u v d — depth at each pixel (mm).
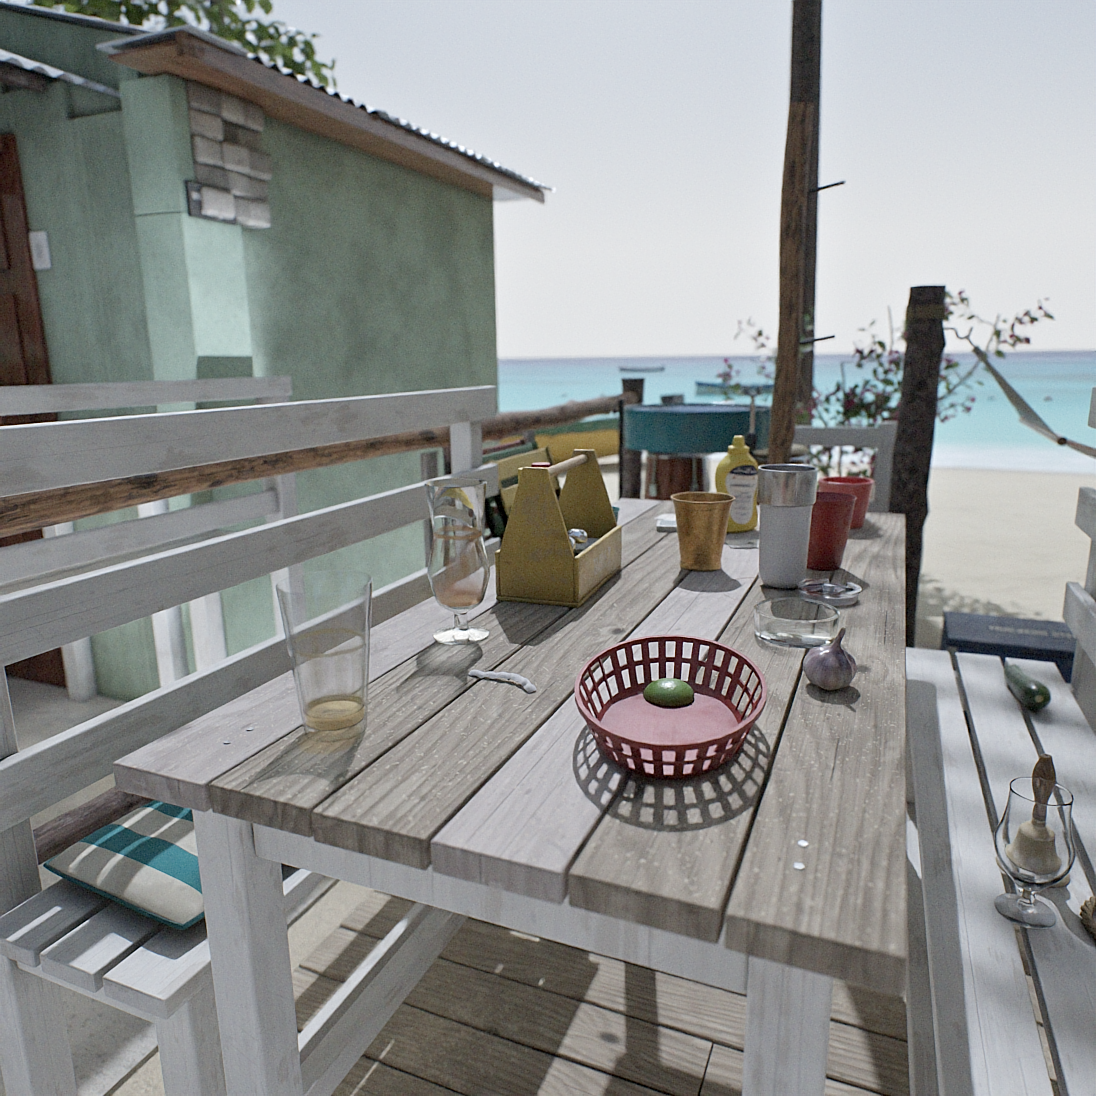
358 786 694
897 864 578
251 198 2760
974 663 1756
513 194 4286
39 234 2807
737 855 593
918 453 3024
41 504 1193
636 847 602
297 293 3070
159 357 2657
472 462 2075
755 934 524
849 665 863
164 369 2659
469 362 4328
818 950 509
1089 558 1644
